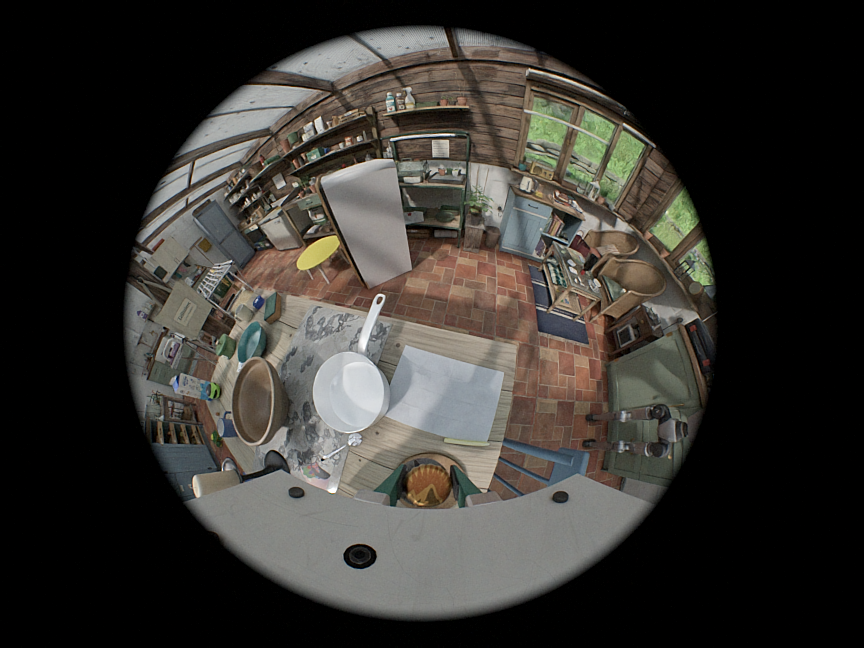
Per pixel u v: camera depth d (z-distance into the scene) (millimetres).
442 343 467
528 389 1021
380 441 347
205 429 749
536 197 1036
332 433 354
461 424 356
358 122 870
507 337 1243
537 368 1087
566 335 1175
